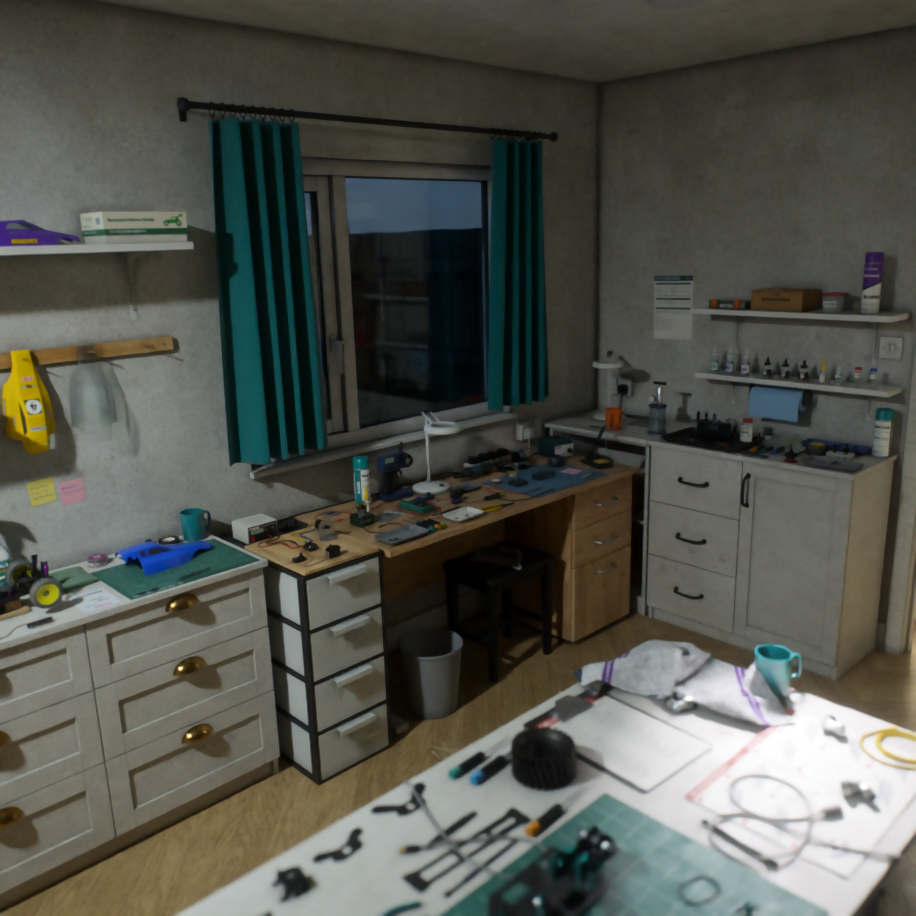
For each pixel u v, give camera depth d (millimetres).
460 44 3218
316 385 3103
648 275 4140
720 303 3714
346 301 3379
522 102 3795
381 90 3269
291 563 2755
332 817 2699
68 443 2677
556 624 3799
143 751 2545
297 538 2974
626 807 1555
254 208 2848
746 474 3496
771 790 1591
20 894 2390
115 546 2836
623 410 4401
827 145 3430
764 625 3585
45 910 2353
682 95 3834
